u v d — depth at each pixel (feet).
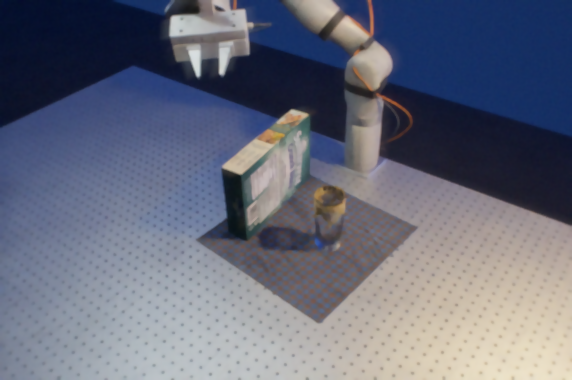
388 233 4.252
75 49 13.623
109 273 4.009
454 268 3.943
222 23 3.076
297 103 11.110
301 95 11.373
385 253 4.080
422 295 3.754
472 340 3.452
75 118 5.821
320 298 3.757
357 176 4.853
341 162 4.979
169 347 3.480
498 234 4.209
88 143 5.421
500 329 3.511
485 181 8.879
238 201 4.002
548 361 3.316
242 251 4.144
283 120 4.384
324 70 12.264
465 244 4.134
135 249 4.202
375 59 4.243
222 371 3.330
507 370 3.276
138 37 14.109
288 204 4.569
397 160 9.421
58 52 13.508
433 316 3.610
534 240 4.145
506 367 3.292
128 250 4.195
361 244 4.164
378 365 3.330
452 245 4.130
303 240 4.218
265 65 12.562
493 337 3.465
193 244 4.226
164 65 12.728
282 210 4.510
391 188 4.702
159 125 5.653
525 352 3.371
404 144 9.806
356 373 3.291
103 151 5.299
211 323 3.620
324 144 5.277
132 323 3.640
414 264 3.987
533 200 8.463
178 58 3.163
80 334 3.582
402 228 4.292
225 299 3.784
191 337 3.536
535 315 3.591
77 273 4.019
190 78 12.154
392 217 4.399
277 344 3.473
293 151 4.405
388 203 4.544
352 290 3.805
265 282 3.888
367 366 3.327
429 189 4.675
